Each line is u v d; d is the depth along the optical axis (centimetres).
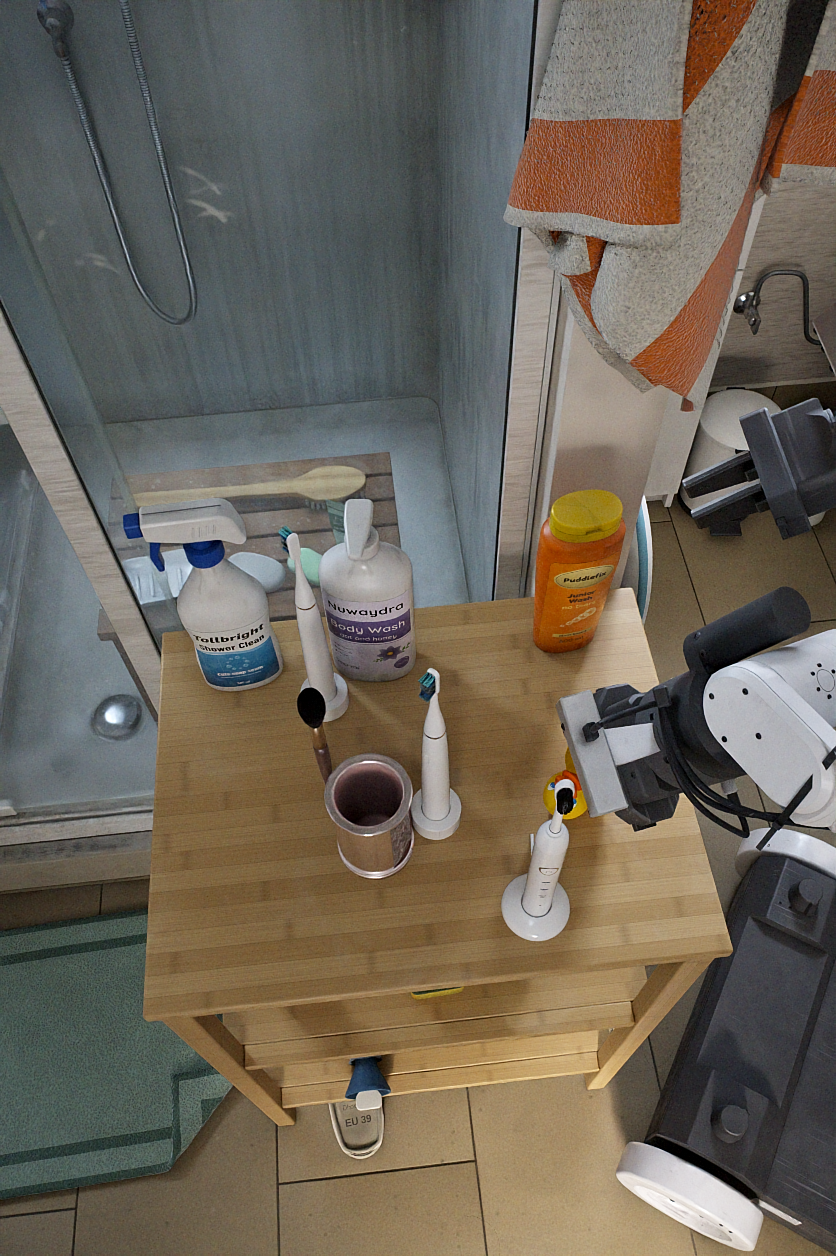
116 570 110.2
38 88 155.5
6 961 165.9
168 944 88.1
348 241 184.1
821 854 153.5
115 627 119.3
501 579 118.8
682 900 89.4
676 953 86.8
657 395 89.0
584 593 94.6
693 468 209.1
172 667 104.4
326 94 161.0
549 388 93.9
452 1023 114.2
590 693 72.2
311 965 86.8
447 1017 114.5
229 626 92.4
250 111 162.0
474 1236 143.2
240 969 86.7
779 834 157.5
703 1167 135.8
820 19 65.4
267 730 99.9
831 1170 132.2
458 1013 114.8
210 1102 152.2
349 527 82.9
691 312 64.8
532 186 67.6
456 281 157.5
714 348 70.6
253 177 171.6
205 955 87.5
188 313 183.4
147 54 153.0
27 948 167.0
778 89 69.9
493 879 90.8
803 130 62.6
